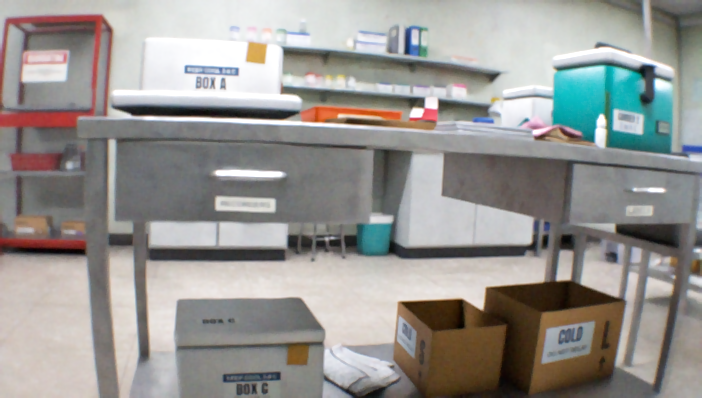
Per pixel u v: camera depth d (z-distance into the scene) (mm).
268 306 1274
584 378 1370
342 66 4308
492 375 1341
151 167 804
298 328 1128
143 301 1430
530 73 4826
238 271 3399
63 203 3800
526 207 1195
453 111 4639
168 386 1269
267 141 845
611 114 1135
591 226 1717
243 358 1085
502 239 4226
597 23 5010
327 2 4203
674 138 5537
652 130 1192
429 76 4535
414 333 1396
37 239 3303
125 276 3048
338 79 4112
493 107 4344
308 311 1254
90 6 3661
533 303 1610
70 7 3612
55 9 3576
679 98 5505
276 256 3793
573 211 1044
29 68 3138
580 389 1325
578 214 1049
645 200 1108
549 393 1311
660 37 5317
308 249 4282
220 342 1067
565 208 1058
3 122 3130
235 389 1088
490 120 1554
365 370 1393
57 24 3421
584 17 4951
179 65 1122
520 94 1549
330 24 4235
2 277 2710
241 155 843
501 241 4226
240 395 1093
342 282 3267
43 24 3368
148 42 1091
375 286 3204
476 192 1430
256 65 1181
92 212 797
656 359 1976
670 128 1219
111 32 3716
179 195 822
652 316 2603
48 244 3351
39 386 1503
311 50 4084
